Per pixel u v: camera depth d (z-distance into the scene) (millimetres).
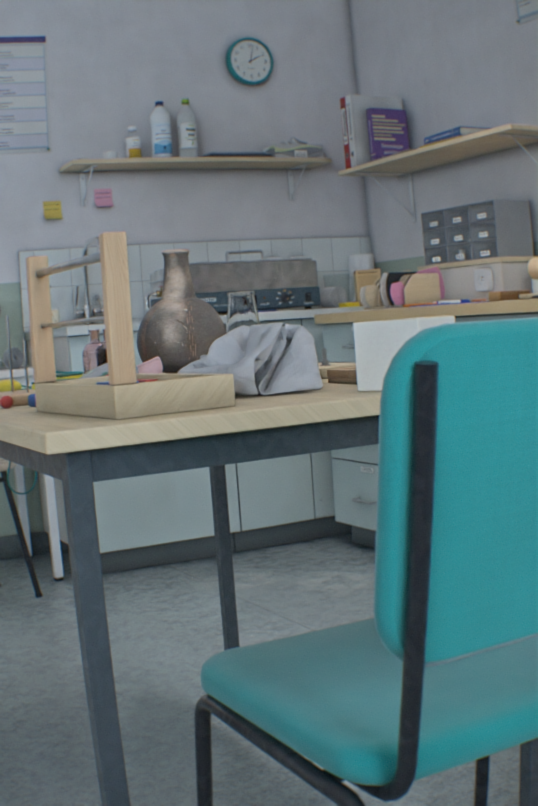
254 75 4517
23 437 1242
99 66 4229
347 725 999
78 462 1199
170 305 1977
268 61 4544
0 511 4136
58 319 4020
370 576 3477
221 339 1553
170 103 4378
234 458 1290
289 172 4637
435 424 839
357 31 4708
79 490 1200
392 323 1386
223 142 4495
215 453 1279
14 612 3291
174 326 1952
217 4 4449
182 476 3831
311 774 1000
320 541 4103
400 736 900
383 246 4744
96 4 4204
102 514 3703
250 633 2923
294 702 1079
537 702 1015
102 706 1221
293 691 1109
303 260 4126
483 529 904
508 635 946
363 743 955
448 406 860
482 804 1490
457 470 878
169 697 2428
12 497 3452
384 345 1397
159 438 1209
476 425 877
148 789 1903
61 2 4136
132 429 1194
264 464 3975
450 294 3979
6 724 2277
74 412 1375
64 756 2081
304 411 1290
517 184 3874
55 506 3691
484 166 4035
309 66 4665
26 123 4104
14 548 4155
